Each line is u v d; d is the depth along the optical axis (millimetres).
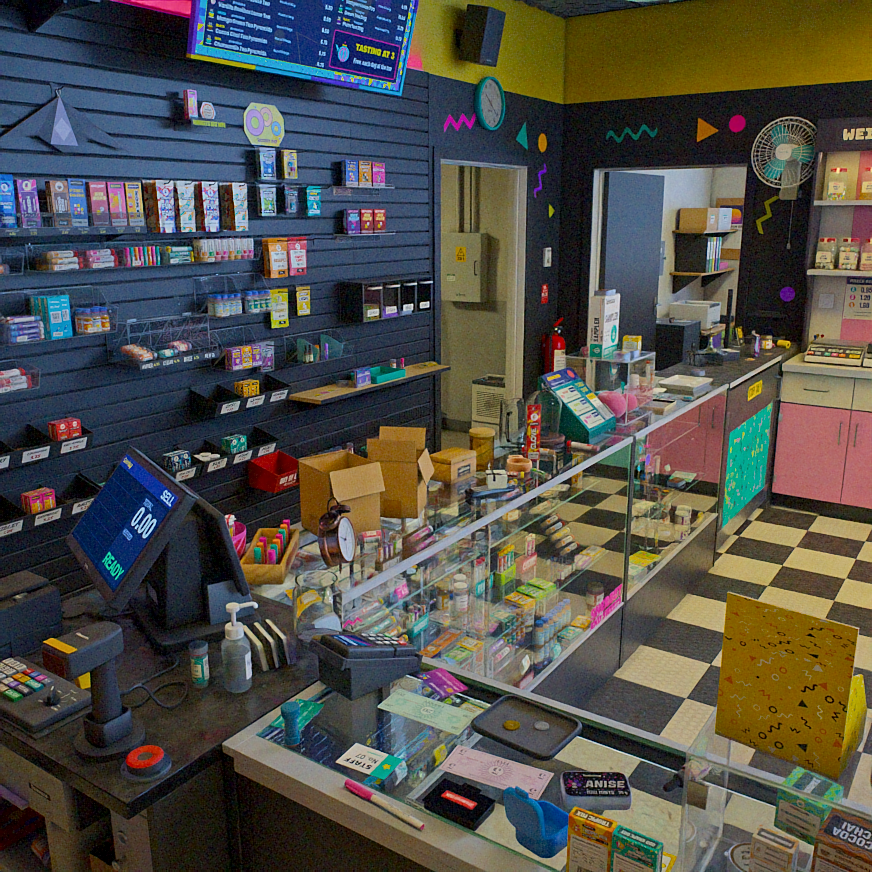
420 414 5044
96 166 3101
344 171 4127
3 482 2975
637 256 6681
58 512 2992
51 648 1232
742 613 897
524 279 5900
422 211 4783
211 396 3698
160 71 3266
